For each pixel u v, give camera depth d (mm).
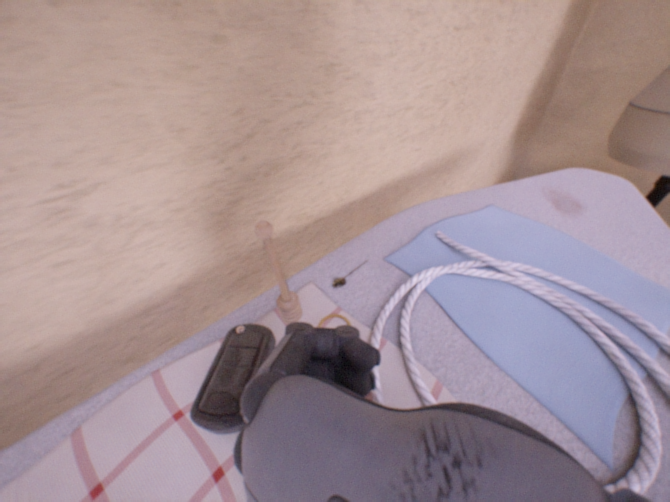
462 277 264
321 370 140
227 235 298
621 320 219
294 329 136
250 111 247
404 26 321
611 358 193
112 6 160
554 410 170
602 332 212
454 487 54
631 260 277
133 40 173
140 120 196
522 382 184
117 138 192
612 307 224
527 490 51
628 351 196
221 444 160
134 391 186
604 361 194
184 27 187
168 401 180
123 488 146
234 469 151
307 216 372
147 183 219
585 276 260
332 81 291
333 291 254
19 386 230
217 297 333
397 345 209
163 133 210
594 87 841
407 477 58
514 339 209
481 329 216
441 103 462
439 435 61
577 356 197
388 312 226
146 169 214
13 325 205
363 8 273
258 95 245
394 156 445
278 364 102
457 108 509
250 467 82
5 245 180
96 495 144
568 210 355
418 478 57
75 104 170
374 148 398
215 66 211
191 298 307
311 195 357
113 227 218
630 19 729
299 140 300
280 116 270
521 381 184
